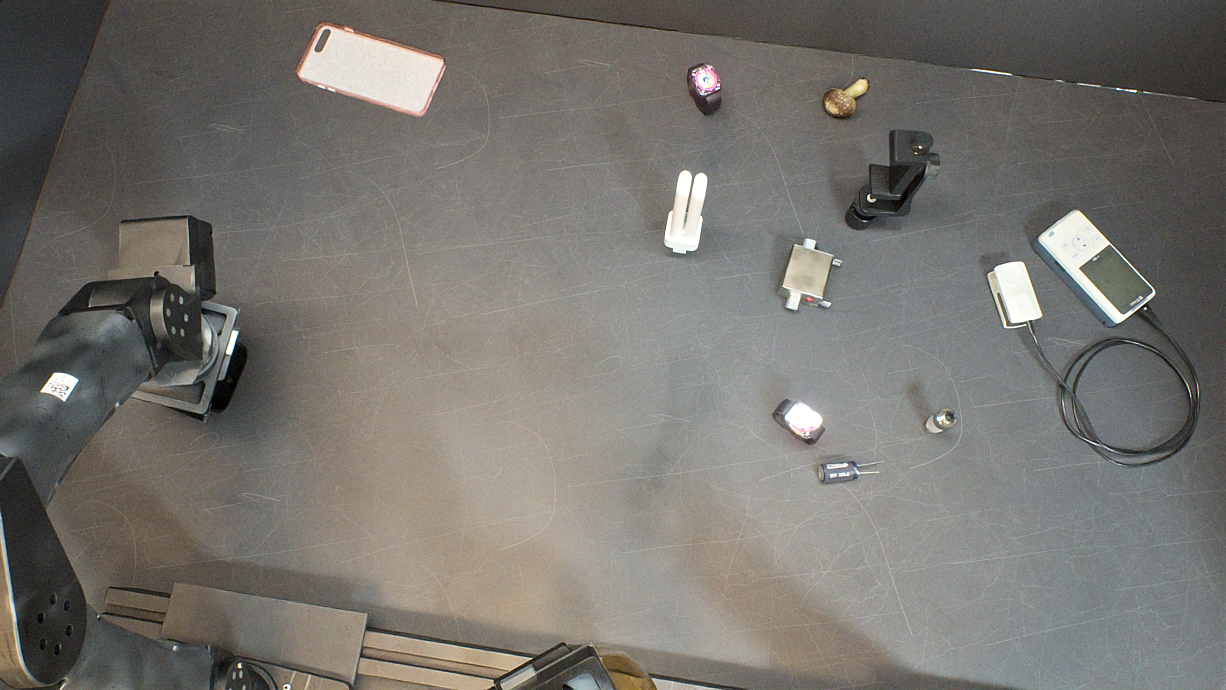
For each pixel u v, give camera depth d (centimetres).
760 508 90.3
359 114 102.4
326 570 89.1
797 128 101.4
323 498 90.9
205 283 73.5
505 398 93.5
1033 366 93.9
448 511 90.5
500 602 88.1
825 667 86.2
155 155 101.3
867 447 91.8
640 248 97.8
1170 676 85.7
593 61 103.9
